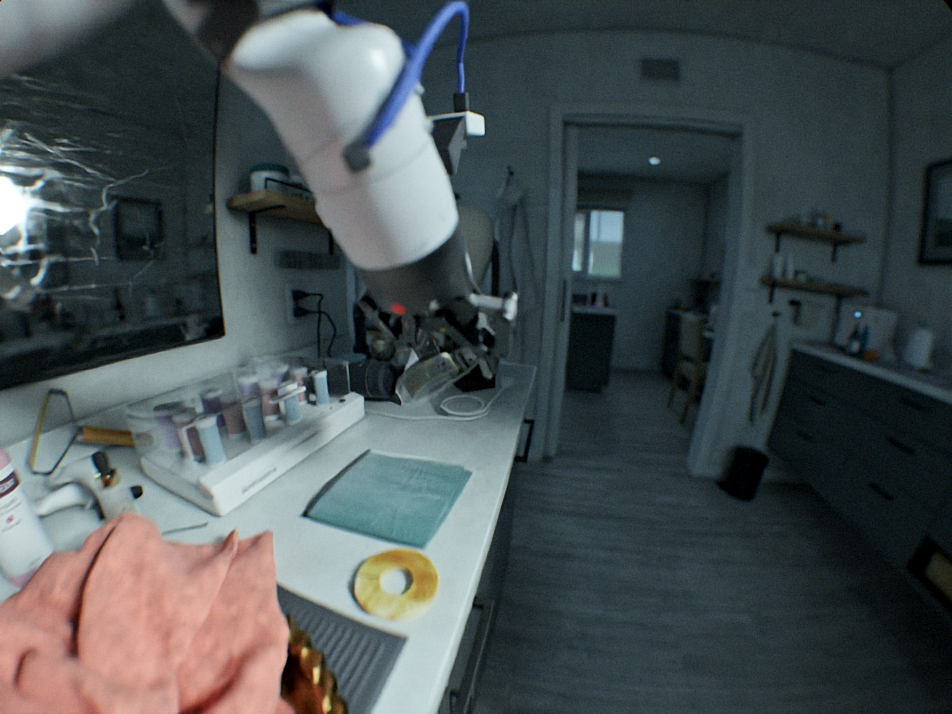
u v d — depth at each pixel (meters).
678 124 1.302
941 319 0.812
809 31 0.852
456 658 0.331
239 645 0.149
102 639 0.096
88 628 0.096
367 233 0.152
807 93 1.035
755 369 1.470
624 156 2.968
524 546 1.301
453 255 0.188
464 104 0.214
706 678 0.676
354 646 0.180
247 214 0.623
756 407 1.482
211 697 0.116
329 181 0.129
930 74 0.613
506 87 1.471
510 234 1.582
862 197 1.086
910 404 0.683
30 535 0.152
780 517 1.303
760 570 1.023
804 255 1.279
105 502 0.252
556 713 0.652
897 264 1.040
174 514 0.276
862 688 0.483
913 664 0.466
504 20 1.269
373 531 0.289
